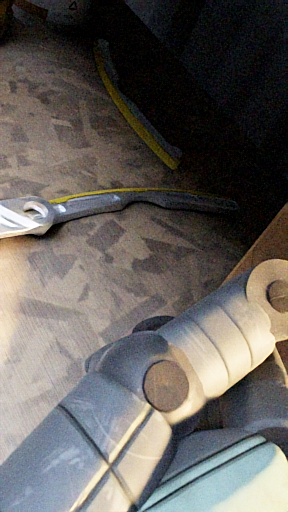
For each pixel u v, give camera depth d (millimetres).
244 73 836
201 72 910
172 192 429
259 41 802
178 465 110
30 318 306
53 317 313
